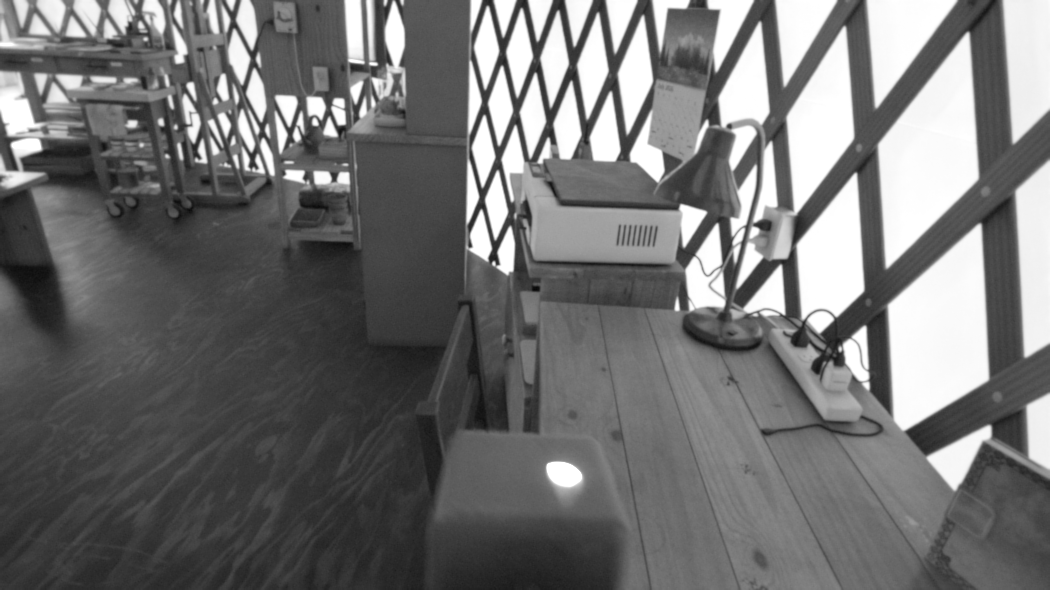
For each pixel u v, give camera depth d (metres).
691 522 0.737
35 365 2.252
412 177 2.228
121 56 4.071
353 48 3.864
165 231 3.568
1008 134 0.855
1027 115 0.857
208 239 3.495
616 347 1.117
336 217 3.496
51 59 4.068
